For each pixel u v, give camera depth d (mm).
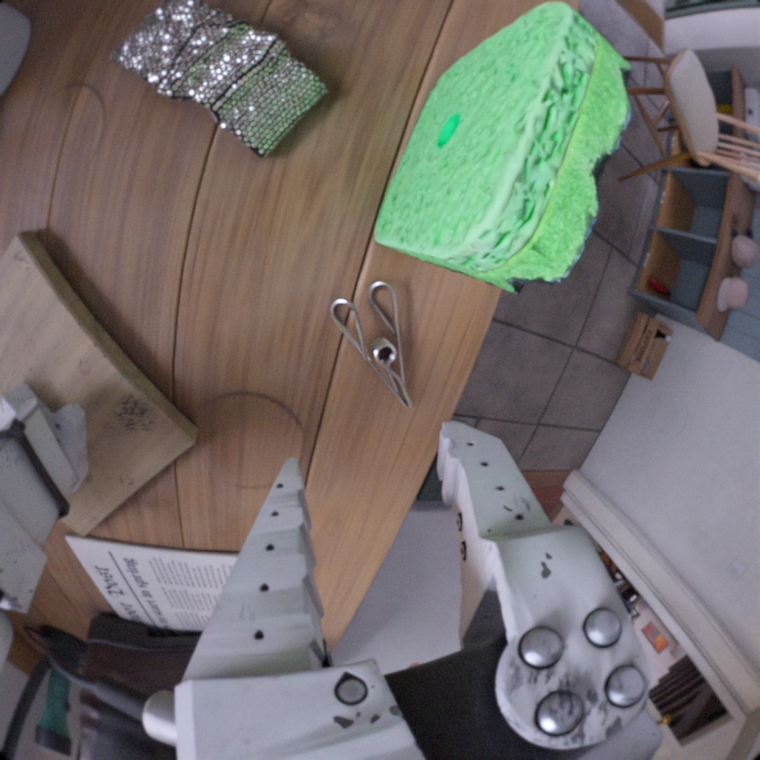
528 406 1518
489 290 191
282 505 73
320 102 124
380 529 260
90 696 139
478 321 198
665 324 1471
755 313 919
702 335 1237
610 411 1766
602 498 1647
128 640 219
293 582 53
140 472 164
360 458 220
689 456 1232
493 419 1497
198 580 233
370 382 197
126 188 115
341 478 224
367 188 149
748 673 413
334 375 190
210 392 174
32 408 96
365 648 674
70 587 212
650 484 1424
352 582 289
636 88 646
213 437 186
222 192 132
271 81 102
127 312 141
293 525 67
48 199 100
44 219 103
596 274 1295
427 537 1122
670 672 2547
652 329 1362
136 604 233
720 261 892
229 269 149
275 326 168
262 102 106
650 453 1469
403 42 115
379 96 128
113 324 141
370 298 173
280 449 202
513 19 113
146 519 199
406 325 187
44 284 105
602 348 1505
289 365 180
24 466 82
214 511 211
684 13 509
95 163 103
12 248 90
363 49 114
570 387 1552
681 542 1140
